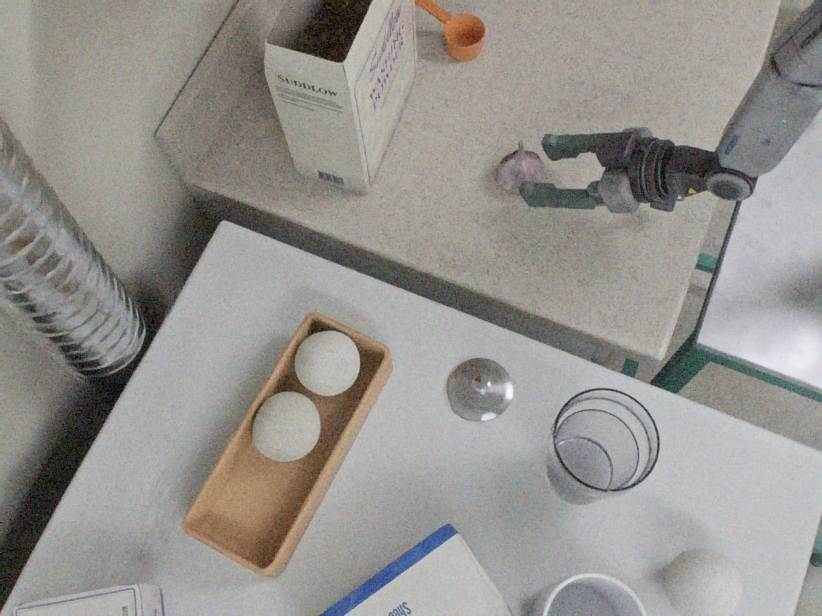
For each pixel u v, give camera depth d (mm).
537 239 957
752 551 765
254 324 866
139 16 824
